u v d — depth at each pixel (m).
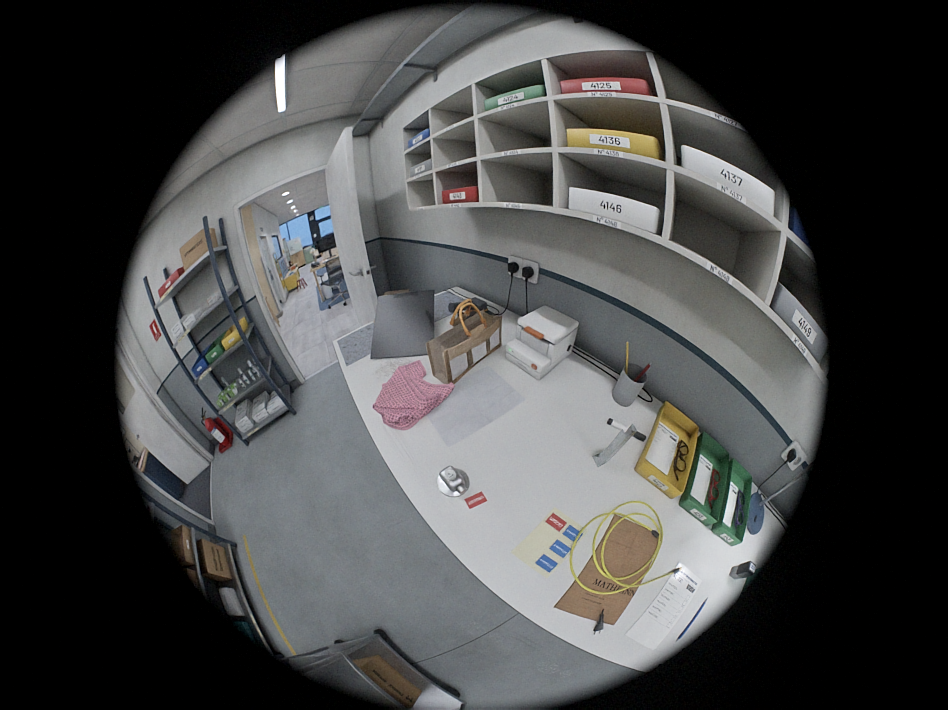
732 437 0.265
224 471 0.903
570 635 0.107
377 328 0.763
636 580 0.162
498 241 0.802
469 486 0.410
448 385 0.603
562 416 0.525
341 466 1.269
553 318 0.635
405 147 0.489
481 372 0.662
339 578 0.620
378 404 0.545
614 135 0.137
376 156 1.122
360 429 1.524
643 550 0.213
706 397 0.360
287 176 0.808
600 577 0.203
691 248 0.264
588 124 0.203
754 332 0.169
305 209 6.024
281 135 0.461
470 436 0.504
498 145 0.341
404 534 0.948
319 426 1.521
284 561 0.558
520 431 0.505
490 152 0.346
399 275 1.798
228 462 1.002
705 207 0.150
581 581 0.209
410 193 0.629
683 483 0.274
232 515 0.610
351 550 0.805
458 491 0.372
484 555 0.291
